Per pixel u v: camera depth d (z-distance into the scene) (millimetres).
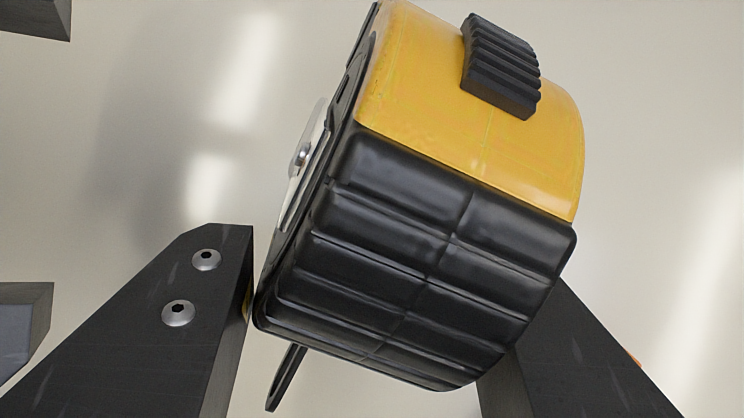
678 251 273
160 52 254
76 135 252
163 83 254
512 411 99
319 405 260
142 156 254
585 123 269
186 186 255
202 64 255
